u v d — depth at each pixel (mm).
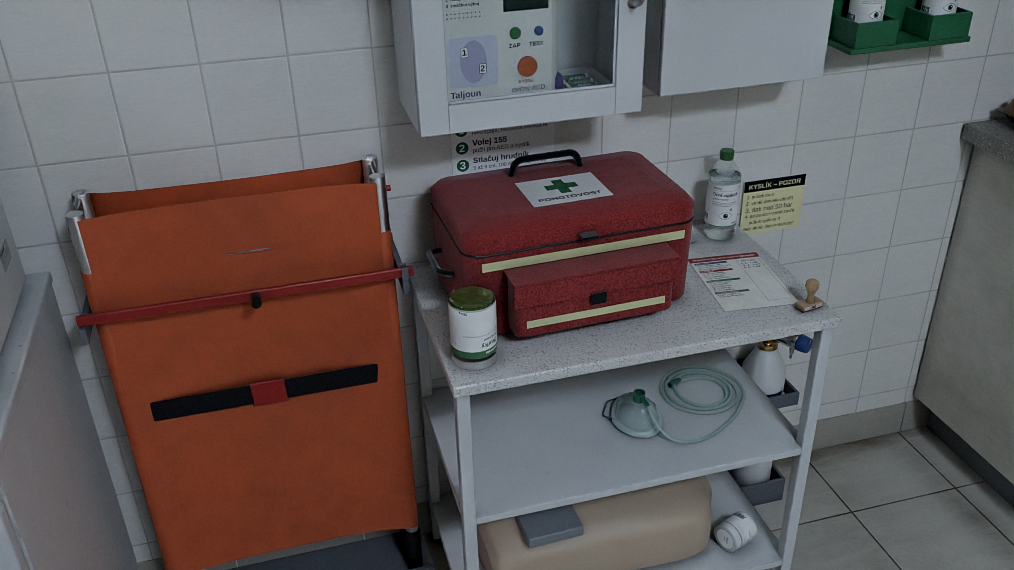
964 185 2240
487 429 1949
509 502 1759
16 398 1386
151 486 1837
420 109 1551
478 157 1850
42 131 1612
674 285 1744
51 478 1511
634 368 2128
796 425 2477
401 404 1906
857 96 2034
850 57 1982
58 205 1680
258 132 1715
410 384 2077
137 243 1609
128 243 1603
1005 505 2346
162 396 1761
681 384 2071
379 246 1723
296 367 1820
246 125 1702
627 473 1822
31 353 1500
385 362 1852
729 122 1978
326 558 2190
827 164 2100
